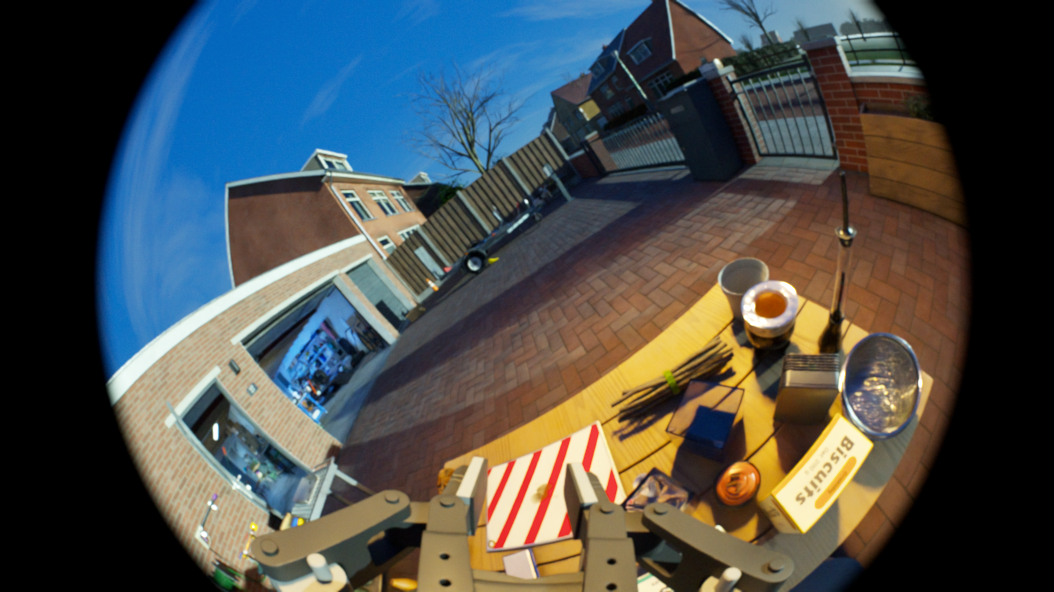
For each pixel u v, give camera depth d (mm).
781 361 259
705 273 1326
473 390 1901
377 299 6120
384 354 5206
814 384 137
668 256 1710
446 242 7214
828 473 60
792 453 152
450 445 1483
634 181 3753
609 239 2598
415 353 3679
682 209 2089
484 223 7220
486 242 5309
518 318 2459
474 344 2599
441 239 7143
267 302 2575
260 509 716
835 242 677
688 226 1819
